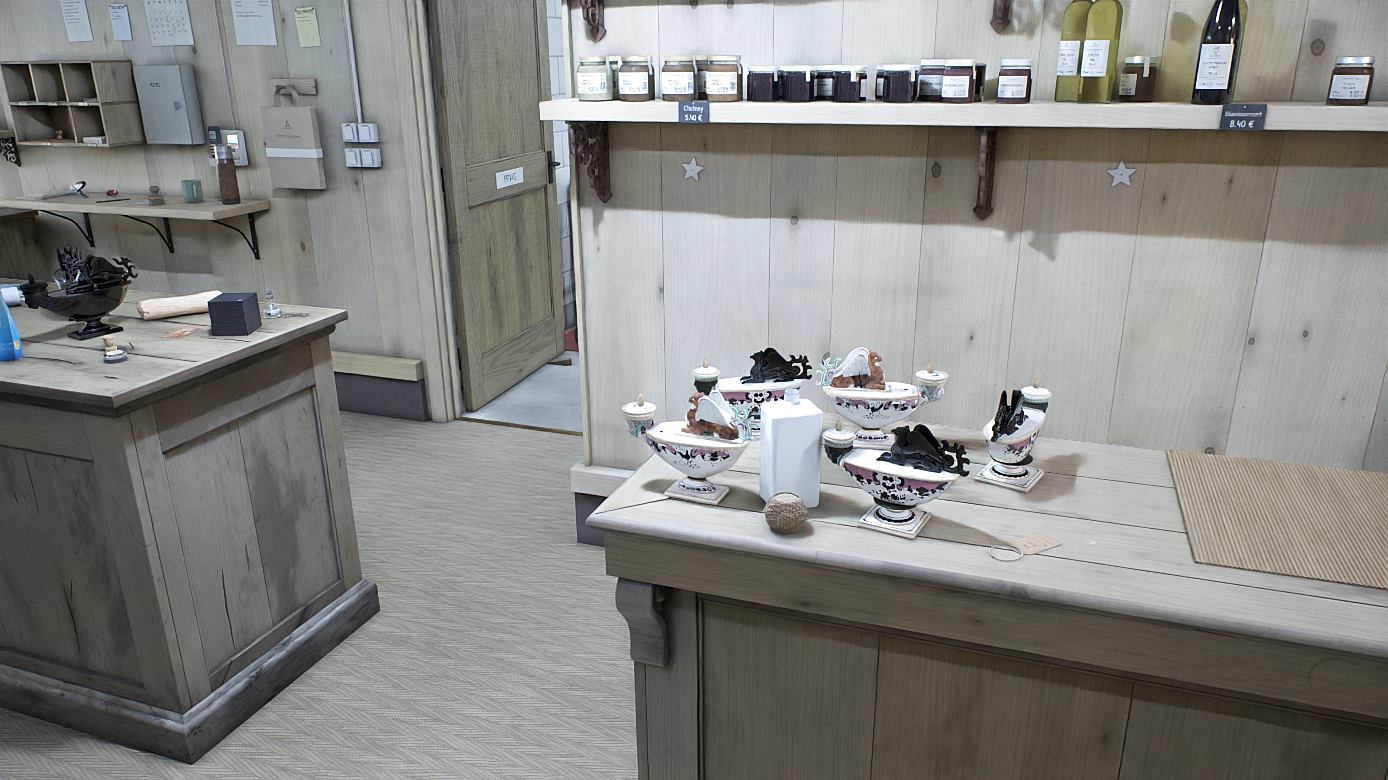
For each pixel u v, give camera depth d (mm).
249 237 4442
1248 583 1459
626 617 1783
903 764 1755
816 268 2734
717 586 1663
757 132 2671
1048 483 1800
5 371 2126
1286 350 2384
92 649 2349
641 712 1916
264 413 2439
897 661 1692
